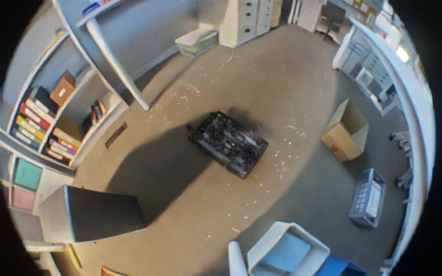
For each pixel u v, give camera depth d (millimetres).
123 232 432
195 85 1079
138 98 852
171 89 1085
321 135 817
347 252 398
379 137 732
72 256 377
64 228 176
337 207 588
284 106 938
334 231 518
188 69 1186
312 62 1203
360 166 668
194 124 919
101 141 929
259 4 947
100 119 872
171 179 773
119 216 474
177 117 955
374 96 974
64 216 197
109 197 477
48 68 338
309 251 471
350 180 644
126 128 952
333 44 1552
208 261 553
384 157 632
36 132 333
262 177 743
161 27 1004
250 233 614
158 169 803
